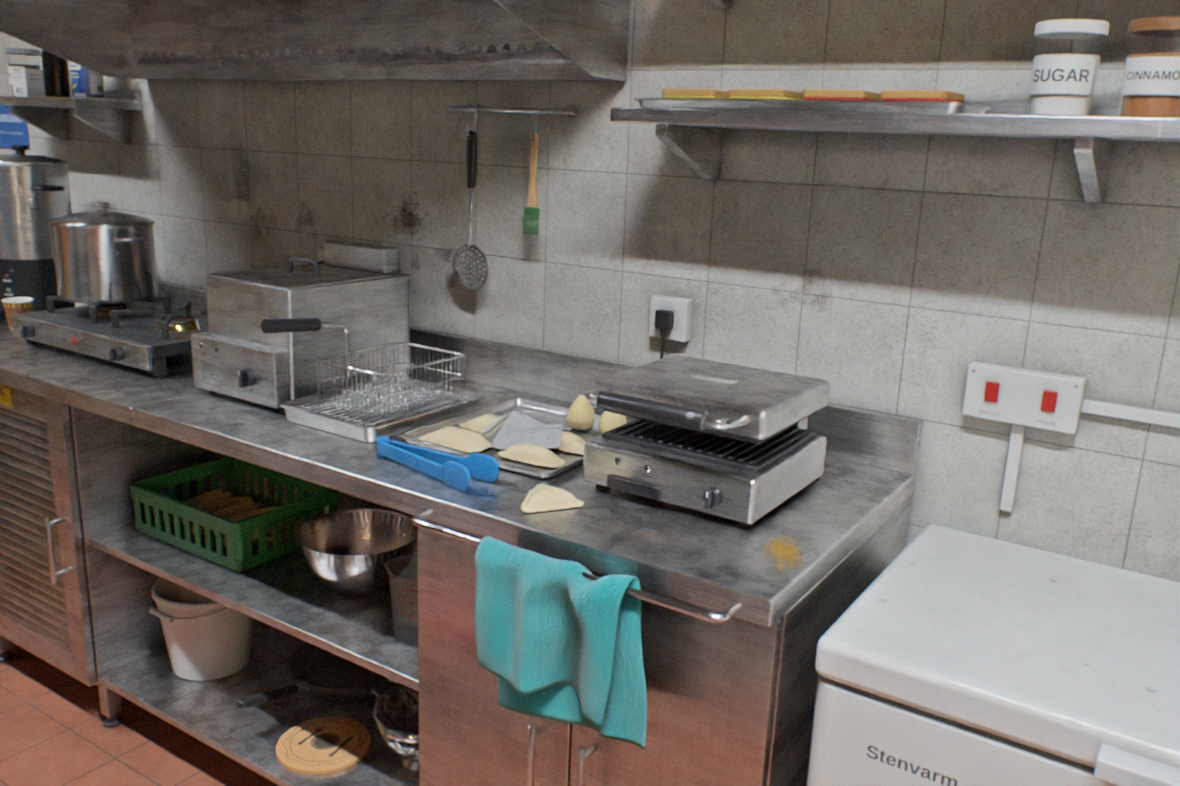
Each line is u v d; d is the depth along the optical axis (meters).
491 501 1.567
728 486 1.479
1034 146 1.583
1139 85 1.329
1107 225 1.547
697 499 1.514
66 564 2.336
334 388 1.936
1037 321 1.631
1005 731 1.160
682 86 1.902
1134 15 1.475
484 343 2.278
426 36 2.174
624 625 1.353
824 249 1.808
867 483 1.724
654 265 2.012
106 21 2.689
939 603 1.388
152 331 2.371
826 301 1.825
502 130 2.158
